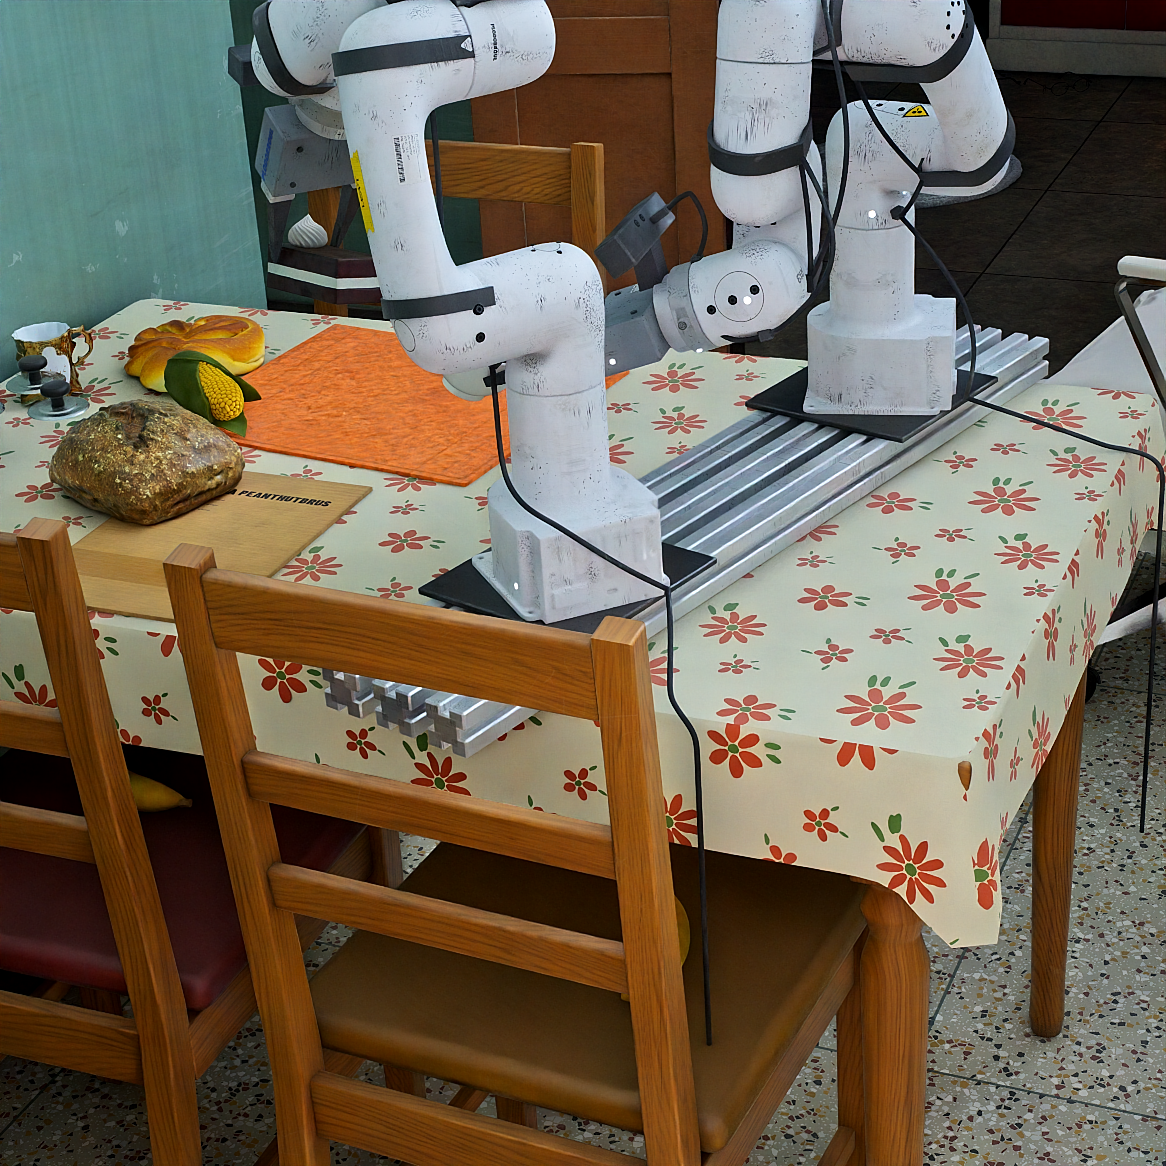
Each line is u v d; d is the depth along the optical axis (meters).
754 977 1.964
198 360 2.363
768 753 1.762
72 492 2.197
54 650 1.794
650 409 2.349
